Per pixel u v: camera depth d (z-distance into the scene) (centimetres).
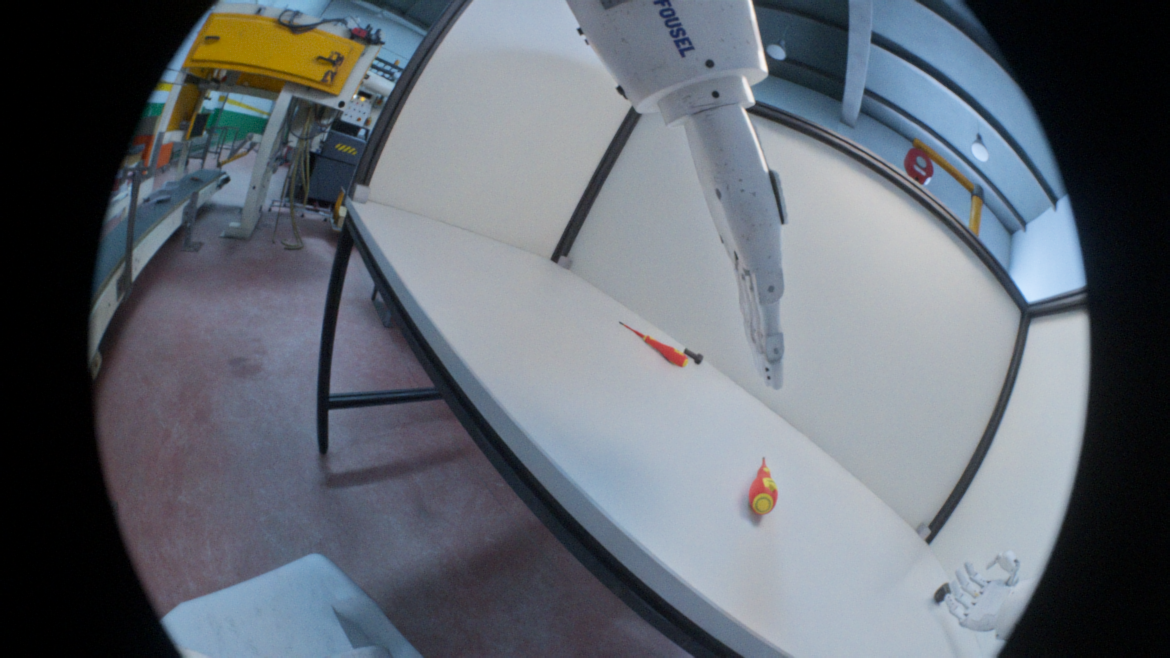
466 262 48.9
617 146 102.5
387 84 198.9
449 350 23.3
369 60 125.2
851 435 65.8
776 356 16.2
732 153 11.7
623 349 50.2
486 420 22.3
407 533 71.3
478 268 49.3
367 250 41.6
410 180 62.2
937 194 354.2
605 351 43.8
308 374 92.8
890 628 11.0
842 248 67.3
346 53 102.4
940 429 47.7
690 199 92.4
